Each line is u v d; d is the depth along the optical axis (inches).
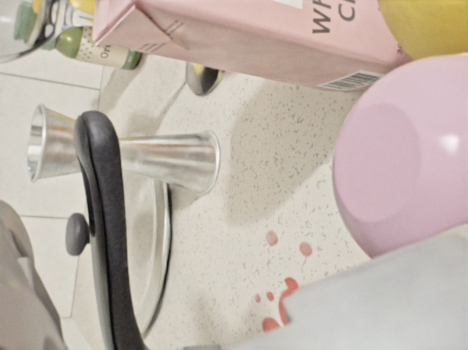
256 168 12.54
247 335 12.21
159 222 16.04
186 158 13.79
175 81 17.19
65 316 25.23
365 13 8.07
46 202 24.15
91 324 22.53
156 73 18.71
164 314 16.24
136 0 6.33
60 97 23.86
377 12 8.19
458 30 5.29
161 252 15.87
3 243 2.77
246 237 12.63
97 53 19.34
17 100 23.04
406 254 2.03
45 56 23.35
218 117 14.41
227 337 12.95
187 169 13.85
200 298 14.34
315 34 7.58
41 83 23.41
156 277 15.95
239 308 12.61
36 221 24.05
